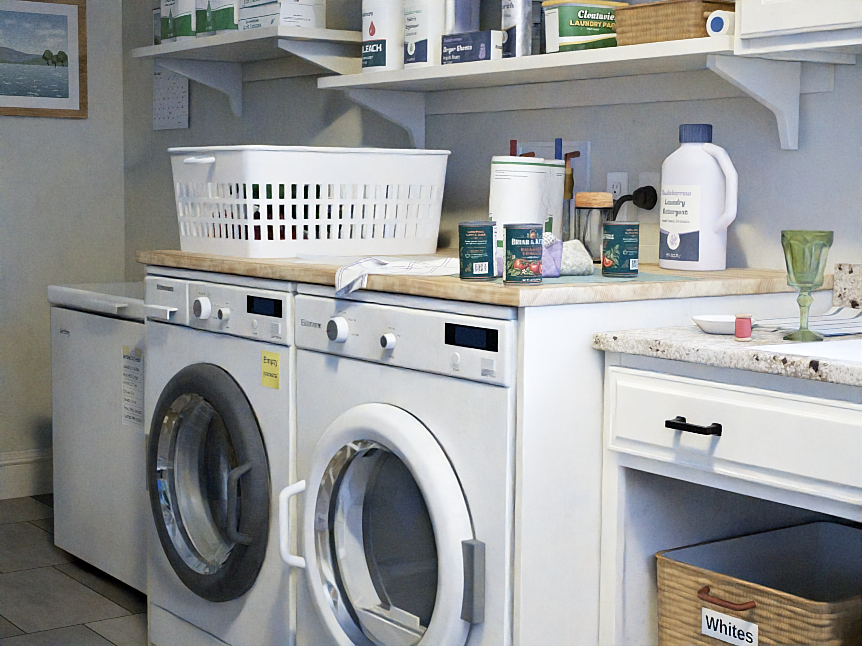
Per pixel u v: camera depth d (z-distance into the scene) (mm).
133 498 3965
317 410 2879
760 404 2157
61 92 5290
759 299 2682
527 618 2410
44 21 5229
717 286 2602
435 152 3439
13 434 5308
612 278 2607
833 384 2067
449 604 2473
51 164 5305
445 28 3423
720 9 2796
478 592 2445
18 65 5187
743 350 2171
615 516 2452
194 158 3356
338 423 2733
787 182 2897
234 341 3147
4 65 5157
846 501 2040
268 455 3050
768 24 2481
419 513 3078
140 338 3875
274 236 3225
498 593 2433
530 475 2387
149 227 5316
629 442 2391
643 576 2527
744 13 2523
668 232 2898
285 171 3214
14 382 5293
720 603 2306
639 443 2371
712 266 2849
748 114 2970
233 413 3079
